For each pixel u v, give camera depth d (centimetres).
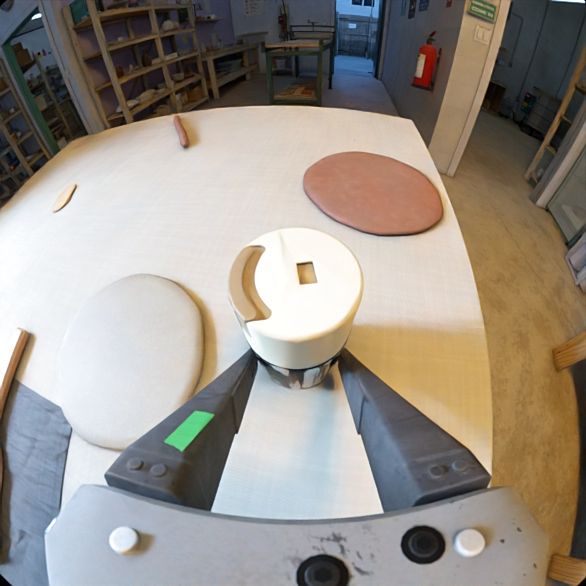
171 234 27.0
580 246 109.6
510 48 231.5
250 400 17.2
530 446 67.4
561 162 118.6
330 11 292.6
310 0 277.0
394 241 25.3
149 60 179.4
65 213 32.8
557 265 122.6
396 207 27.4
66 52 101.5
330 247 10.7
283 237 11.1
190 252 25.3
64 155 54.2
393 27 257.5
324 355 10.8
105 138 54.1
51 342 19.4
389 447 6.4
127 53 169.1
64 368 17.1
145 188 33.5
